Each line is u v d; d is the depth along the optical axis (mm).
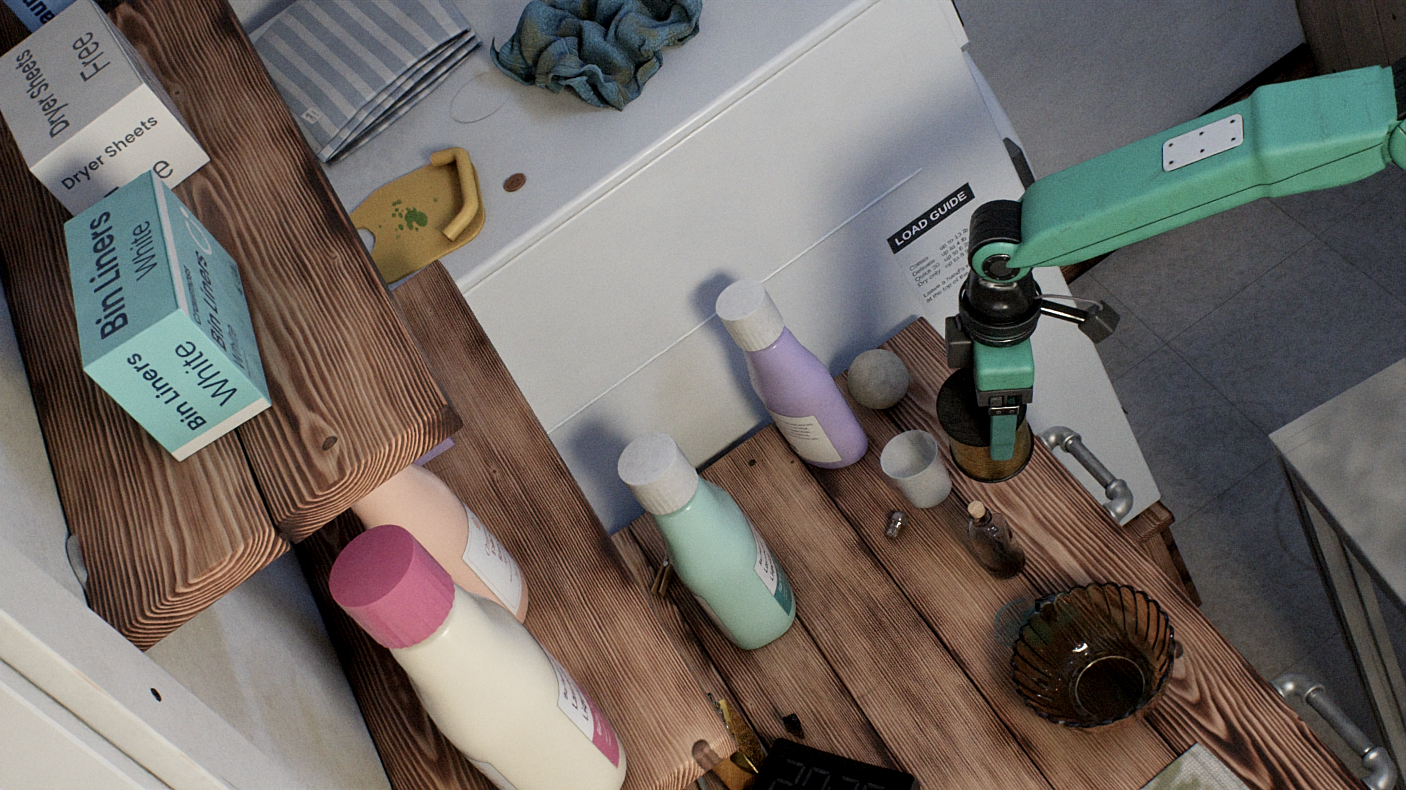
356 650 1517
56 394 1222
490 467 1583
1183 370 3083
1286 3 3164
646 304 2006
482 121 2051
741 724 1827
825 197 2025
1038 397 2340
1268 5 3150
